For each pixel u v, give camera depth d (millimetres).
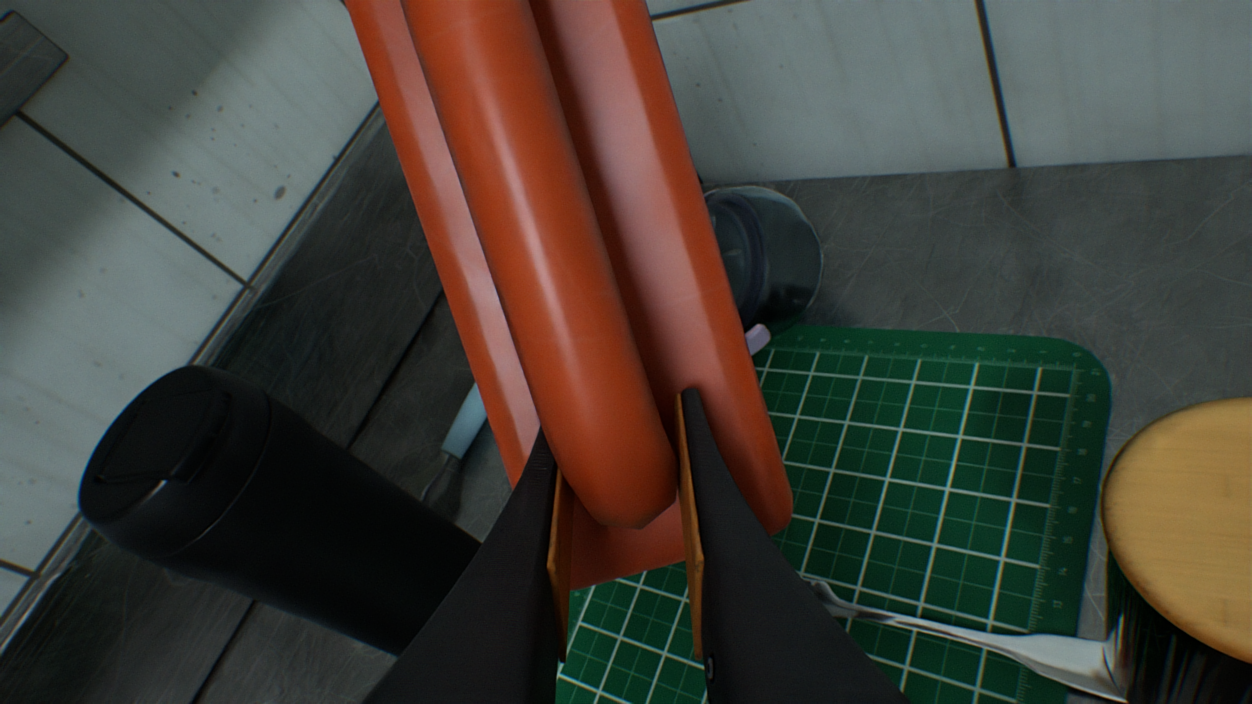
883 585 332
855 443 374
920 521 339
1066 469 322
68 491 455
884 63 416
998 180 422
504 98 110
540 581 109
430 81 115
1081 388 337
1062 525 312
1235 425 201
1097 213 383
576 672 380
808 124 474
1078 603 295
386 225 580
